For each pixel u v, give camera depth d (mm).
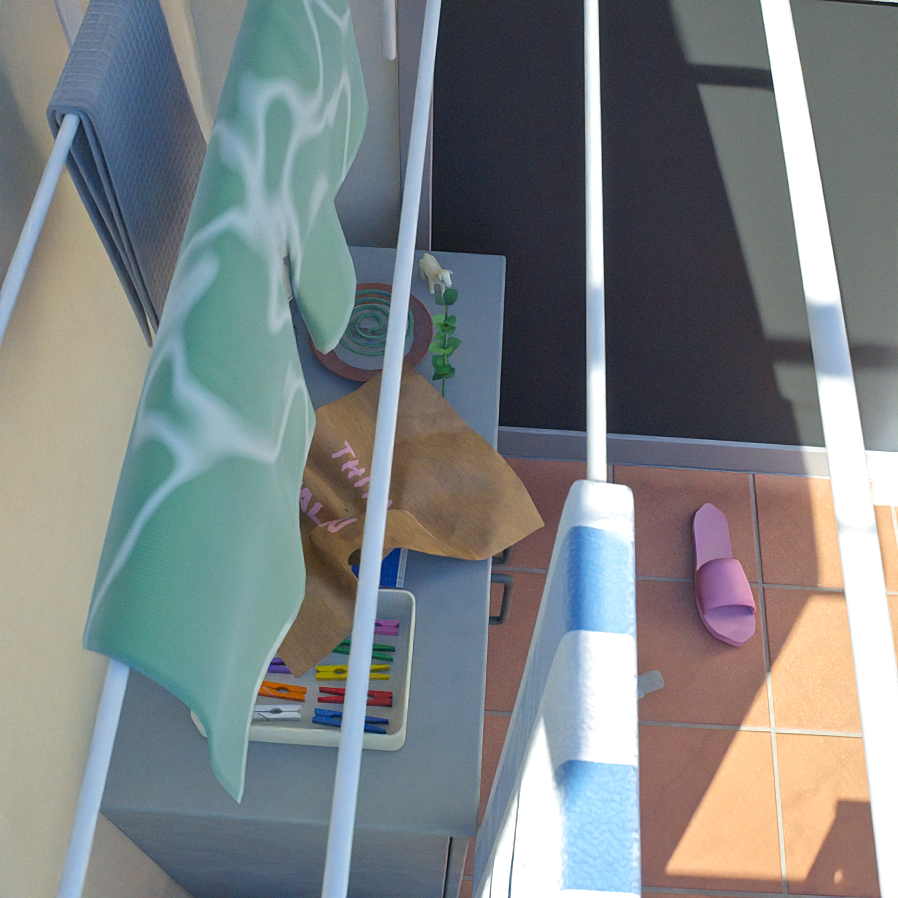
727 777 1675
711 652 1781
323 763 1057
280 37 662
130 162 697
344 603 1080
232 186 590
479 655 1118
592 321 558
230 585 530
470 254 1397
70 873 413
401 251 579
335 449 1193
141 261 737
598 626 463
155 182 751
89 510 1010
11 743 858
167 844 1204
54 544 927
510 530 1193
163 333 548
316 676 1088
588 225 594
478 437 1251
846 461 514
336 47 740
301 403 683
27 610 876
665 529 1896
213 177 593
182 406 516
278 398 621
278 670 1091
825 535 1897
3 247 784
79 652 1007
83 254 948
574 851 415
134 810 1031
